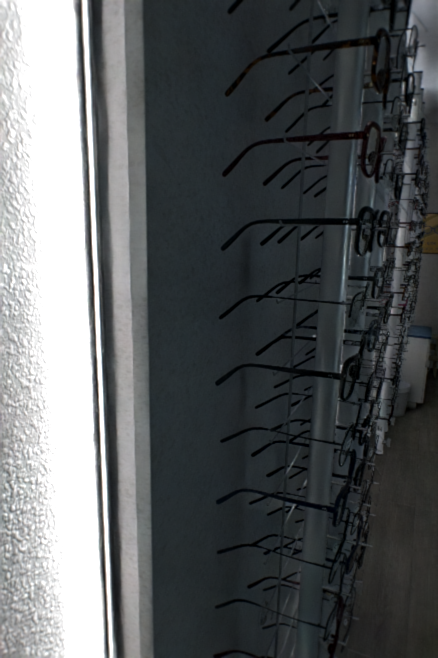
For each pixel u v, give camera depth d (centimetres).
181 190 45.7
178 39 42.2
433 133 564.5
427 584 246.7
